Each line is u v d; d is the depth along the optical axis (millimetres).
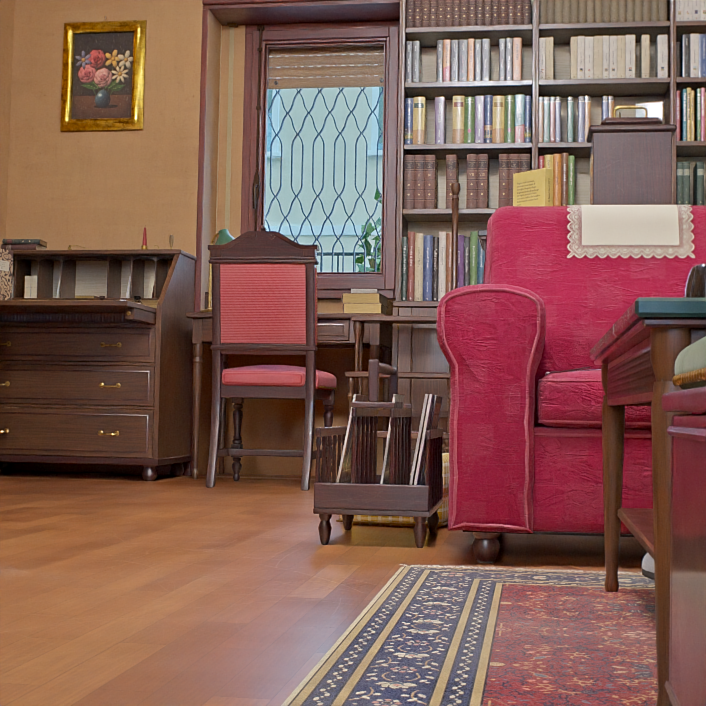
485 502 2509
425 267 5223
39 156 5816
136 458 5130
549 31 5261
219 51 5929
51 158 5806
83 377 5189
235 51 5955
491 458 2507
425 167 5291
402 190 5280
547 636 1696
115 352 5173
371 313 5223
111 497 4195
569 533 2521
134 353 5160
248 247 4851
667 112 5237
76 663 1482
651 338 1253
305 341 4846
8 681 1376
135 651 1564
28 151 5826
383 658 1527
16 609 1863
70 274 5666
